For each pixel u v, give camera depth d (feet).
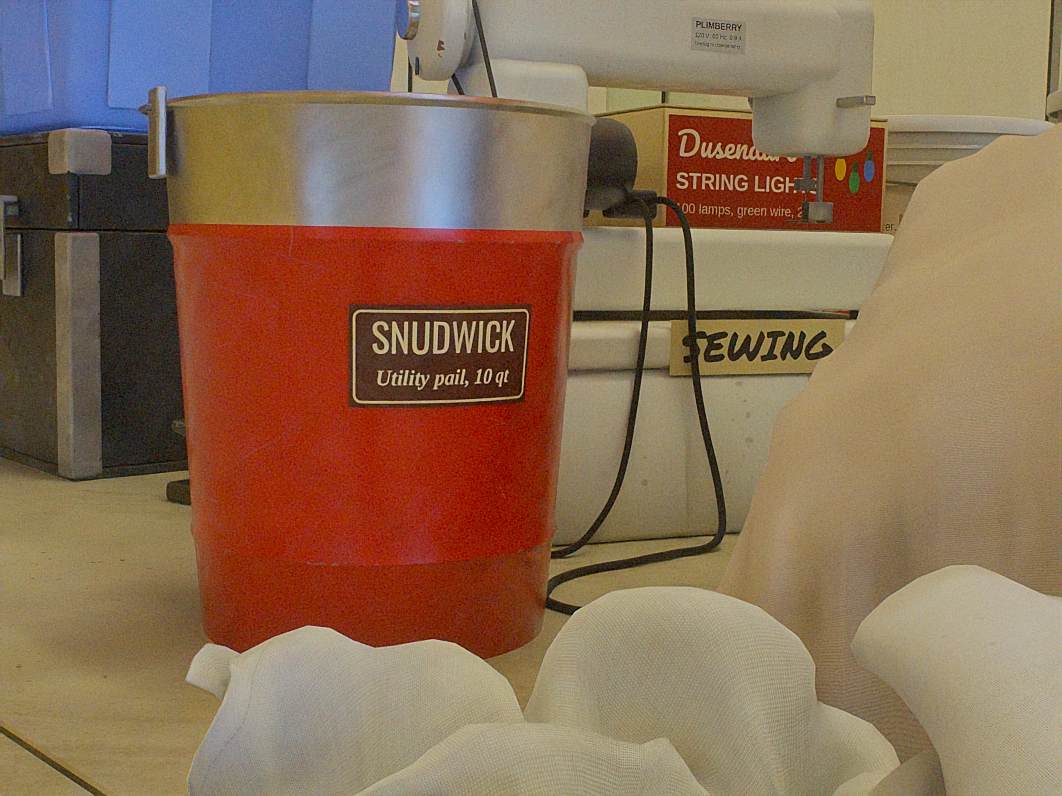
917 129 5.678
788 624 1.728
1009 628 0.934
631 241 3.572
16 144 4.191
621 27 3.630
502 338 2.339
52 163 3.976
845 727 1.408
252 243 2.264
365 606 2.337
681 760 1.340
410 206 2.228
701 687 1.402
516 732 1.255
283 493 2.322
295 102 2.198
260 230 2.253
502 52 3.530
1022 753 0.839
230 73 4.247
